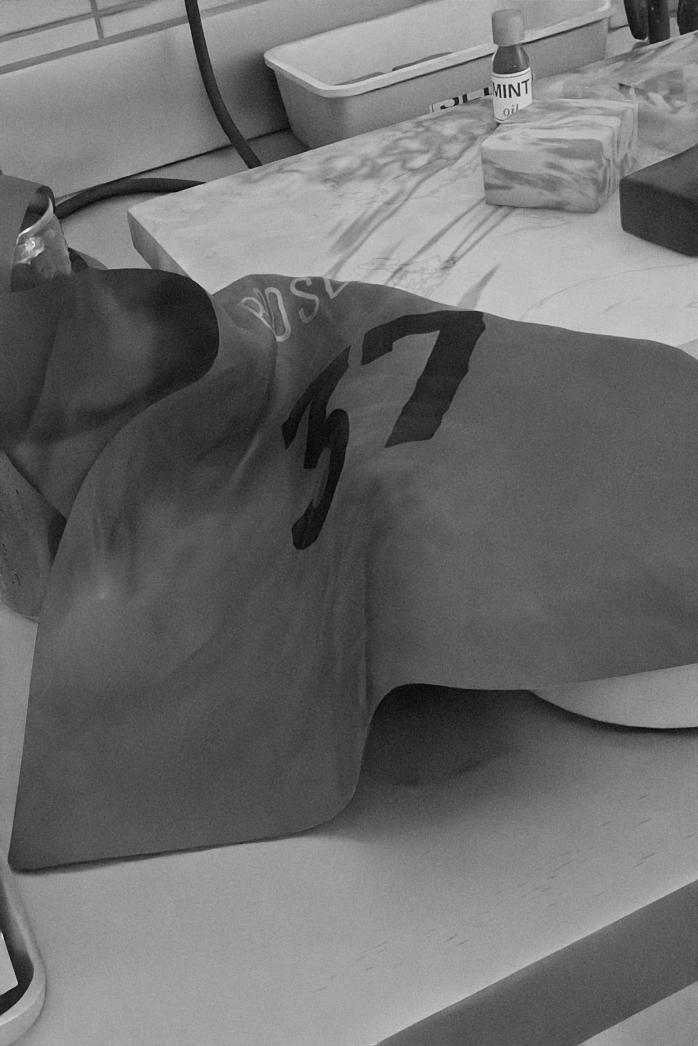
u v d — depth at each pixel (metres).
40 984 0.343
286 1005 0.345
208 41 0.824
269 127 0.863
